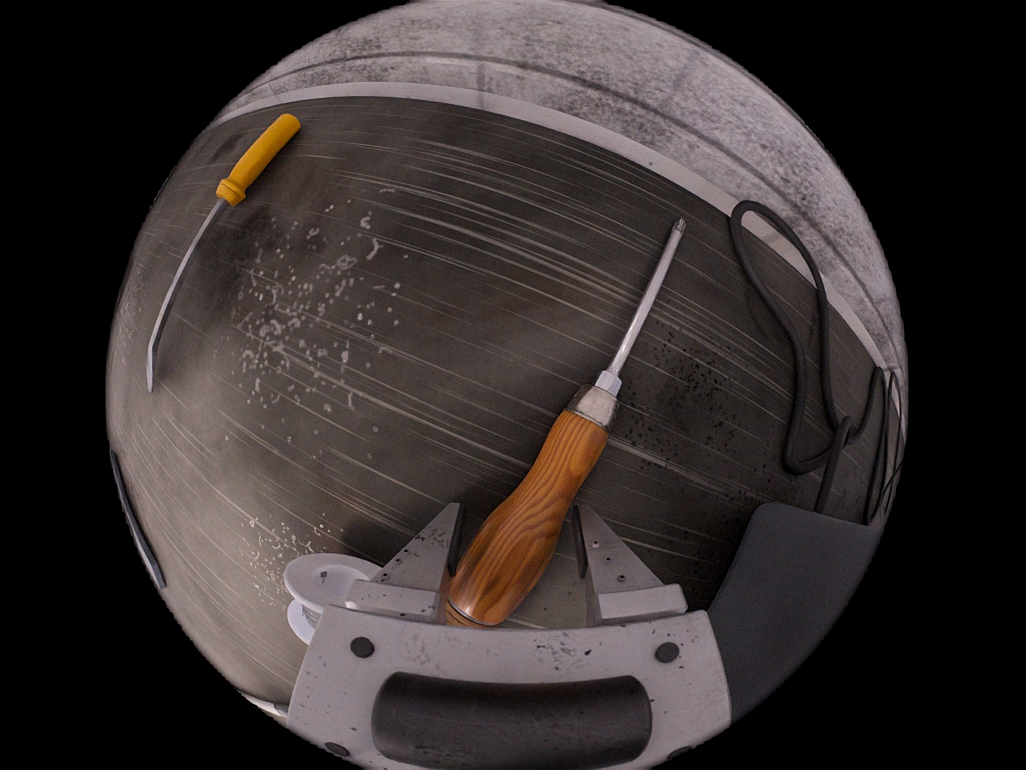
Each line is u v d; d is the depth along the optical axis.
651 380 0.152
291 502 0.143
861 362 0.159
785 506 0.121
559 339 0.151
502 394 0.149
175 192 0.150
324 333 0.148
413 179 0.154
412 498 0.146
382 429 0.147
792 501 0.151
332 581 0.127
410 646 0.067
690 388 0.152
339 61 0.137
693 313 0.154
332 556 0.135
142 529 0.133
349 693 0.050
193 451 0.142
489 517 0.130
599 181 0.157
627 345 0.140
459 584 0.120
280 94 0.170
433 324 0.150
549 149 0.157
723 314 0.155
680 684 0.051
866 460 0.156
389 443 0.147
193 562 0.137
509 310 0.151
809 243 0.157
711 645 0.059
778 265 0.159
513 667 0.063
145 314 0.144
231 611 0.136
